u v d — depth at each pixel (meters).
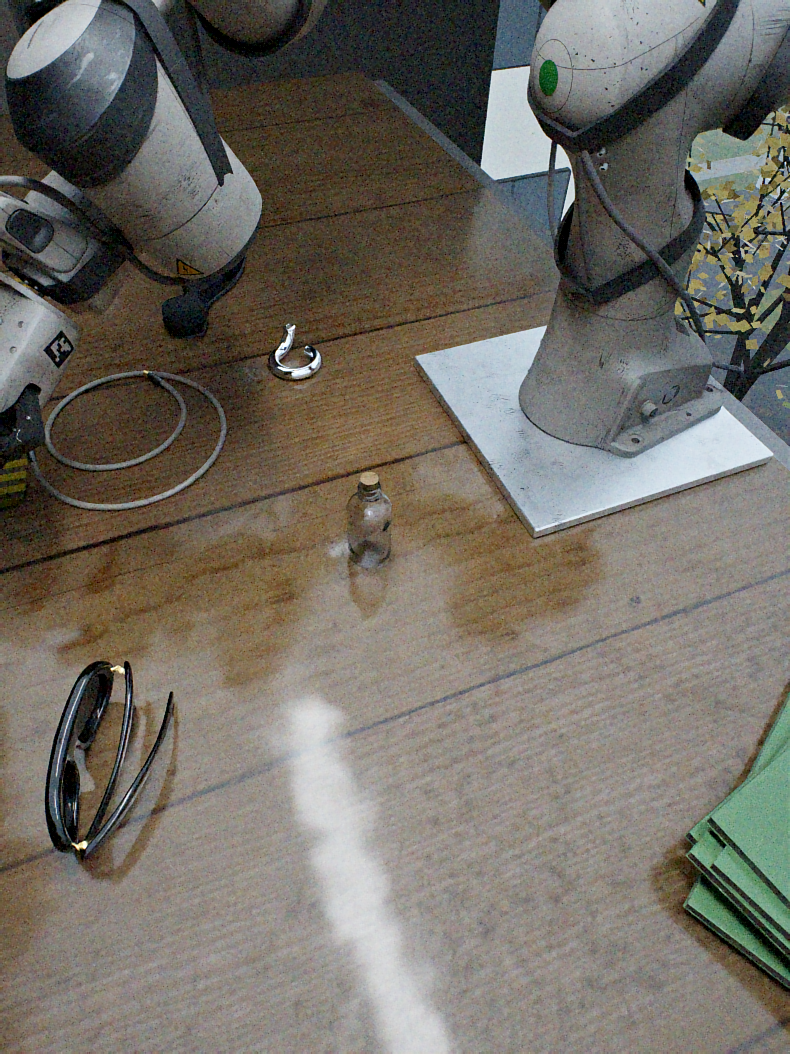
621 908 0.460
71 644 0.579
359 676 0.565
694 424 0.747
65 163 0.418
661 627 0.600
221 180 0.469
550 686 0.562
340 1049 0.409
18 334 0.504
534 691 0.559
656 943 0.447
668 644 0.590
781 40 0.481
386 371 0.820
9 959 0.435
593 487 0.687
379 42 2.164
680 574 0.637
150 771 0.512
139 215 0.458
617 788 0.511
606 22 0.438
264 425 0.756
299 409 0.774
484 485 0.704
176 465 0.714
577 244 0.610
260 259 0.976
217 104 1.338
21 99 0.397
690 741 0.535
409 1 2.115
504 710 0.548
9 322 0.508
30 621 0.592
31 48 0.391
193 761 0.517
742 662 0.580
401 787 0.508
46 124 0.398
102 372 0.809
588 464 0.707
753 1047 0.414
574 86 0.462
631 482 0.692
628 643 0.589
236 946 0.442
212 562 0.636
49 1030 0.412
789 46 0.477
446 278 0.954
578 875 0.472
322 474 0.710
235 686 0.557
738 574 0.638
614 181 0.528
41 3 0.420
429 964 0.437
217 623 0.594
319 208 1.076
